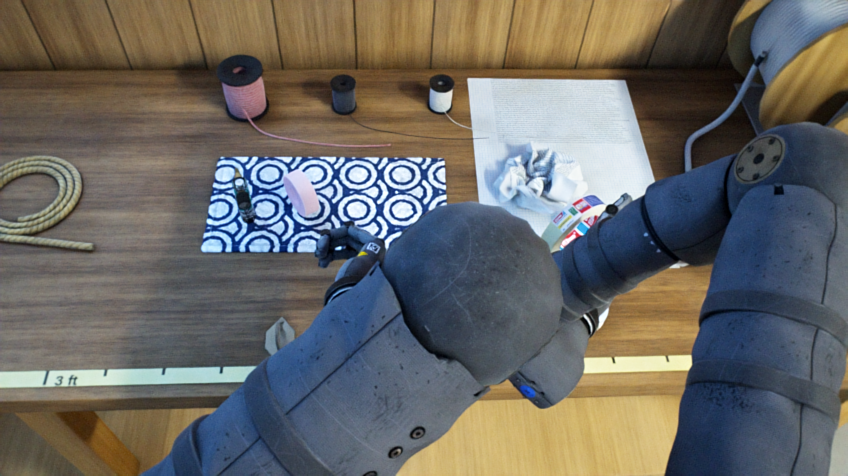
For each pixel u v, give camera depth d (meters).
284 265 1.029
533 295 0.336
